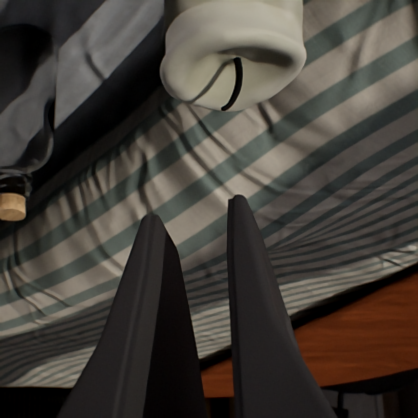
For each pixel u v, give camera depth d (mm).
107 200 392
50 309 469
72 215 415
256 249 113
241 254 113
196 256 395
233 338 102
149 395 109
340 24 273
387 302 648
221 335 801
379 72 289
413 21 265
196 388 130
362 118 314
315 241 470
